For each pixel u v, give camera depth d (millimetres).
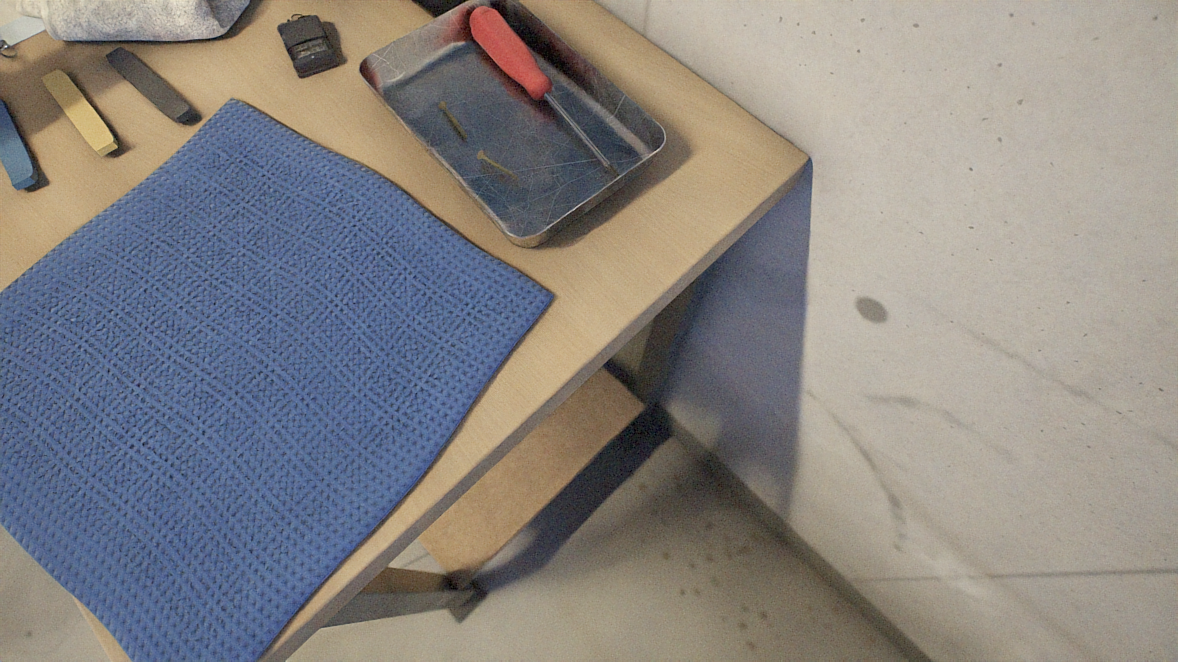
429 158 480
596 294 435
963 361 519
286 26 517
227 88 506
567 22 543
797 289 626
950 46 358
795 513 1058
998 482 592
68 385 397
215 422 389
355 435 387
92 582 349
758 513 1211
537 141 487
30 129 485
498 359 408
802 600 1163
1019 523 610
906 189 447
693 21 491
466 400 396
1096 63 311
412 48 503
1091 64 313
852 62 411
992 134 374
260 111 496
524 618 1143
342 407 394
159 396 395
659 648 1127
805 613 1155
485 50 509
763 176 479
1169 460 434
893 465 714
